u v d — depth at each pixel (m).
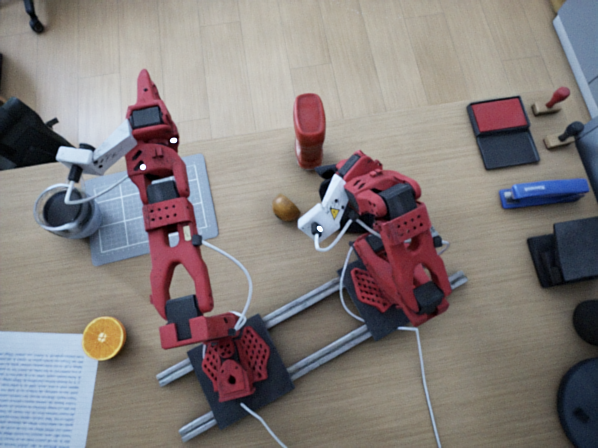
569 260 0.607
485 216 0.686
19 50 1.670
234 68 1.634
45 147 1.189
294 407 0.606
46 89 1.616
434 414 0.601
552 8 1.705
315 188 0.702
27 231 0.686
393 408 0.604
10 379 0.620
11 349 0.632
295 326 0.639
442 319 0.639
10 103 1.101
